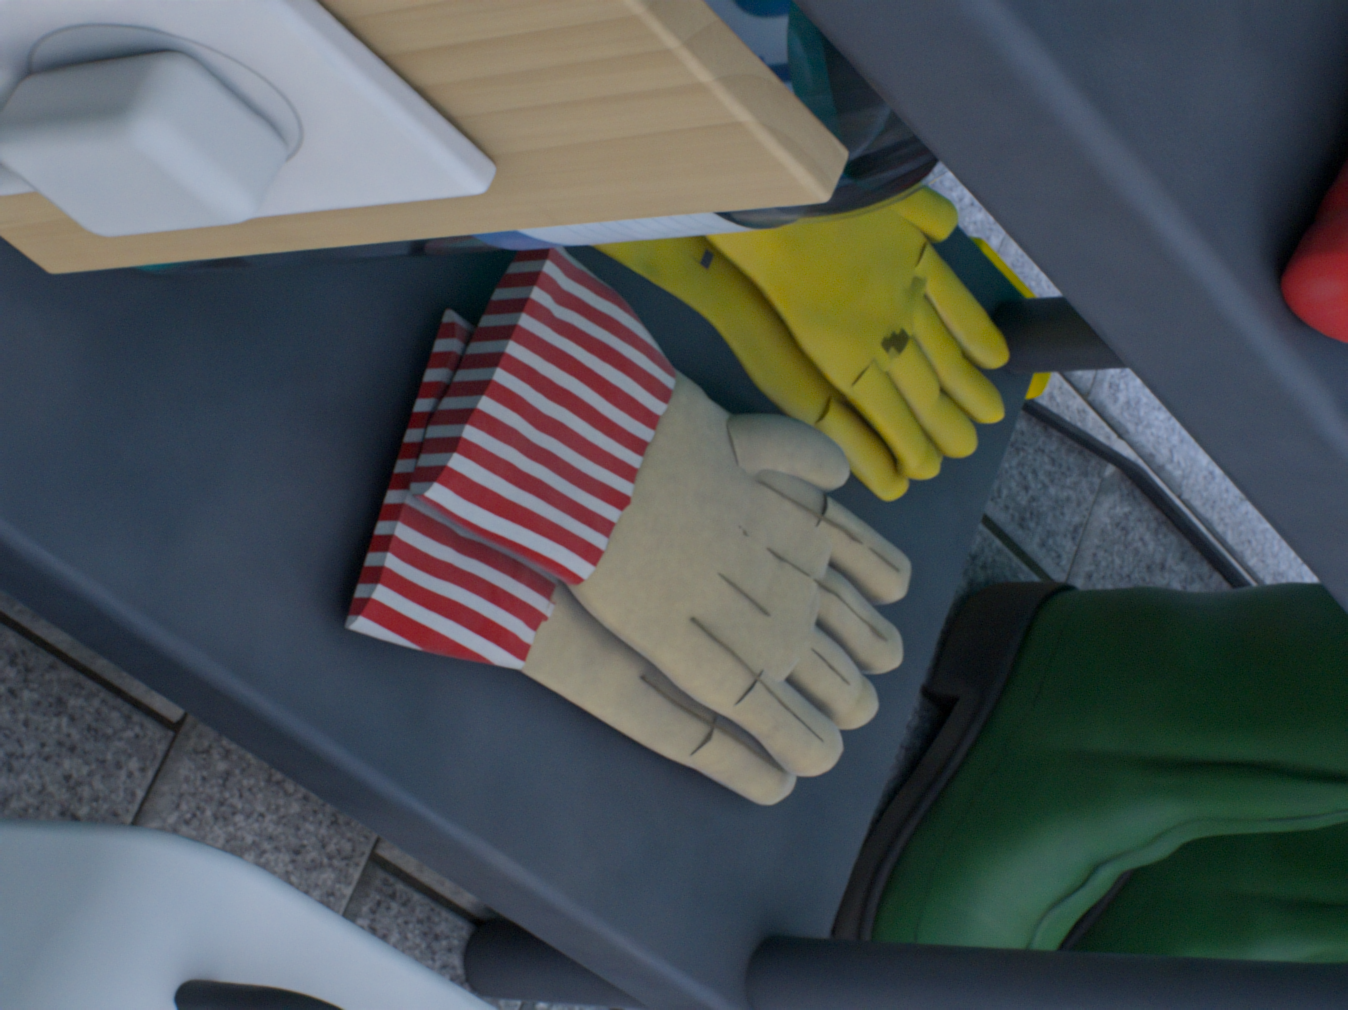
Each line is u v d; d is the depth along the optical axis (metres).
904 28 0.535
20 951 0.754
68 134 0.551
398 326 0.996
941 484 1.244
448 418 0.975
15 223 0.655
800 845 1.159
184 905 0.756
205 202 0.559
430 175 0.576
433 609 0.980
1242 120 0.596
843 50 0.547
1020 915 1.397
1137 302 0.600
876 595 1.157
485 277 1.030
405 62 0.559
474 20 0.541
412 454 0.978
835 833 1.177
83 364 0.890
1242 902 1.506
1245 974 1.032
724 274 1.134
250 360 0.943
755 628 1.083
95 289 0.894
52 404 0.880
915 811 1.413
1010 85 0.543
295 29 0.541
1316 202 0.620
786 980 1.120
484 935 1.200
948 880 1.389
